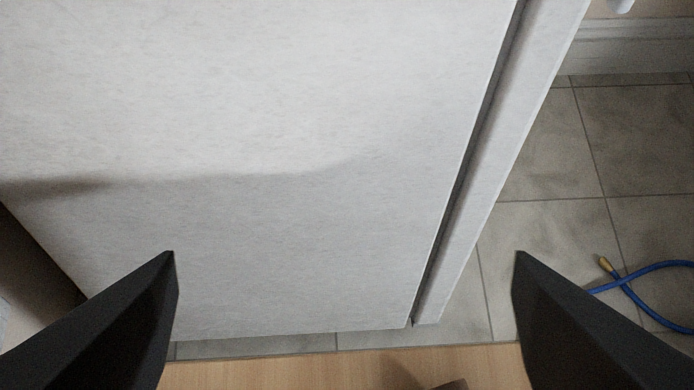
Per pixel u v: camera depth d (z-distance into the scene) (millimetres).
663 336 1278
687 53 1558
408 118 636
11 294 859
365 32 528
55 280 1008
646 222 1402
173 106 593
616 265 1349
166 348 119
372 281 1004
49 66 536
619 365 86
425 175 734
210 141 646
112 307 101
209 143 649
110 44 519
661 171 1469
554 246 1365
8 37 504
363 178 730
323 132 646
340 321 1161
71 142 630
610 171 1463
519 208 1406
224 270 926
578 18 533
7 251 853
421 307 1134
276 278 966
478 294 1305
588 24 1466
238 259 897
